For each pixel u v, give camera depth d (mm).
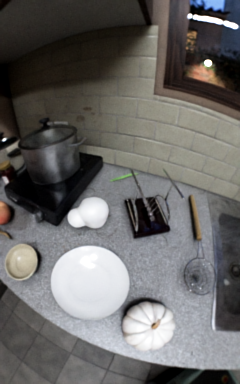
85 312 211
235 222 402
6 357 387
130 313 188
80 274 285
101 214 356
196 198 476
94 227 372
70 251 317
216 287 227
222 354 103
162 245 345
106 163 644
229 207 429
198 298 221
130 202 444
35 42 284
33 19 149
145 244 351
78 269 294
